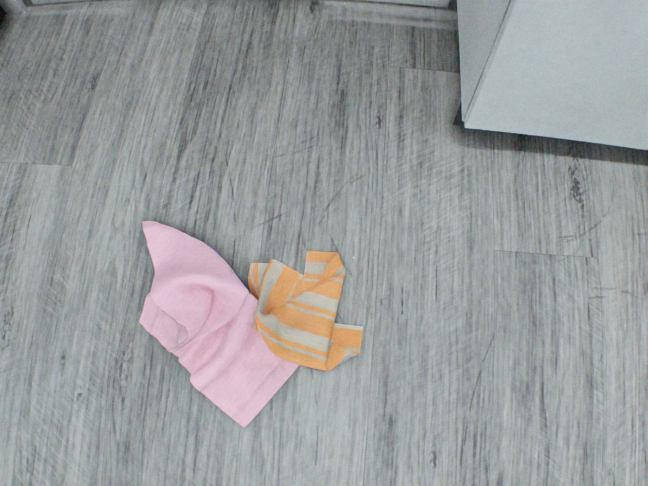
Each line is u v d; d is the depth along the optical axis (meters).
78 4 1.045
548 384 0.783
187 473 0.737
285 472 0.741
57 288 0.831
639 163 0.914
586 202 0.887
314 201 0.884
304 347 0.791
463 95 0.842
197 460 0.744
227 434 0.758
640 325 0.812
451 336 0.810
